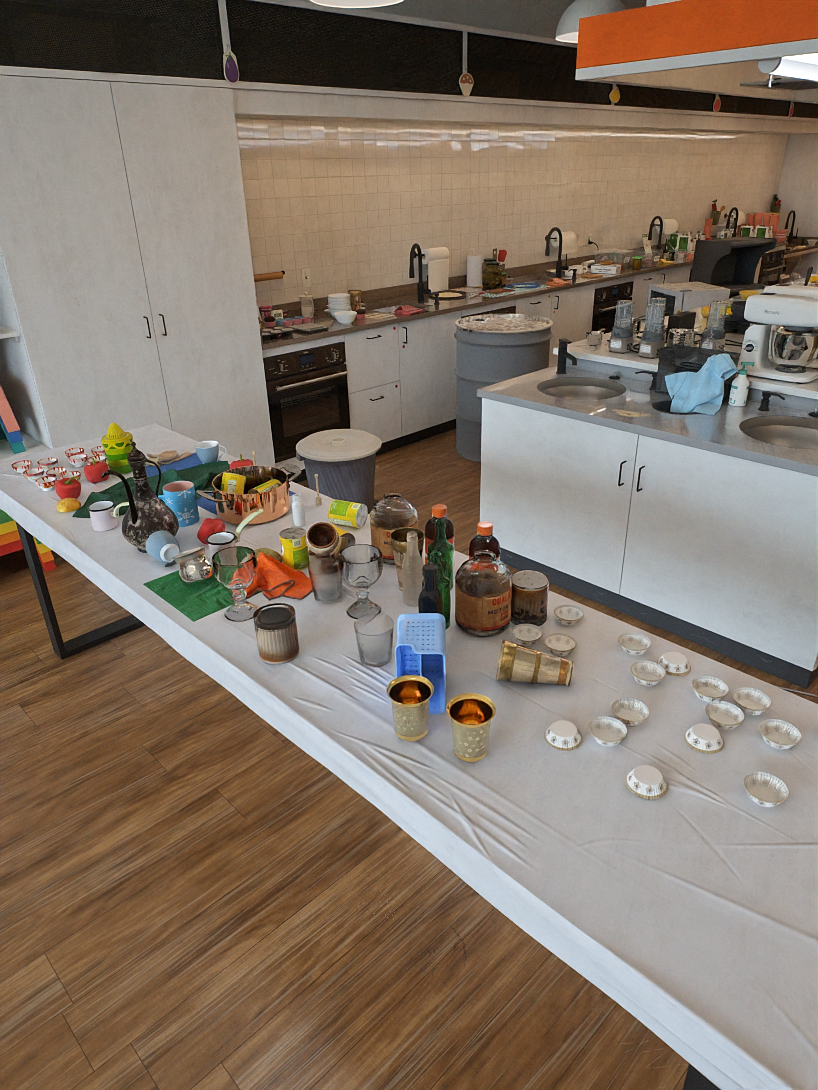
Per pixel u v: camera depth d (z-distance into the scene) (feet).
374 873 6.811
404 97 14.027
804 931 3.506
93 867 6.943
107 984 5.932
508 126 19.164
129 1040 5.543
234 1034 5.564
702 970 3.355
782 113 24.833
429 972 5.959
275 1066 5.358
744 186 29.082
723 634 9.493
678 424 9.291
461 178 18.587
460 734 4.428
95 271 11.121
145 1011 5.733
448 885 6.678
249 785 7.829
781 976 3.322
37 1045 5.527
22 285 10.495
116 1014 5.718
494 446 11.235
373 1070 5.319
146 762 8.173
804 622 8.666
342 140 15.871
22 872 6.912
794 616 8.729
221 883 6.753
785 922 3.550
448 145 17.961
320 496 8.369
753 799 4.212
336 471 12.413
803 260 31.485
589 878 3.802
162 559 6.876
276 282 15.820
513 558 11.889
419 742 4.724
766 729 4.738
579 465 10.221
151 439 10.334
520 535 11.472
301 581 6.578
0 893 6.714
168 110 11.137
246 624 6.025
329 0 10.156
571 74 17.679
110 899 6.631
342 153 15.970
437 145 17.724
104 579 7.026
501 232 20.215
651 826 4.091
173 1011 5.728
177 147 11.396
